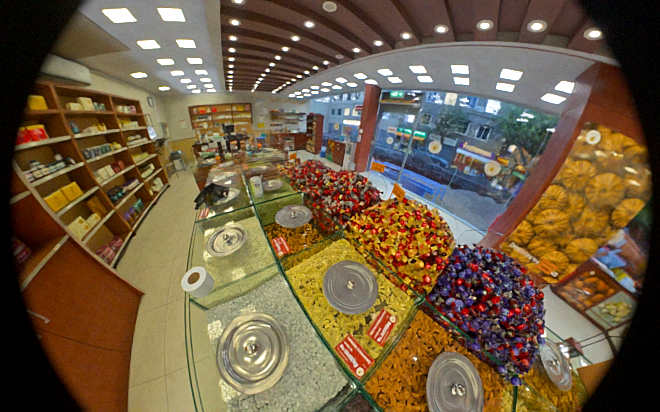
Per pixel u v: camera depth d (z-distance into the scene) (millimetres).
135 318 454
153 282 766
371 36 982
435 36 704
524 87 675
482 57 696
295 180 1015
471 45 601
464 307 258
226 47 1074
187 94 2763
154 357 349
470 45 607
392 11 582
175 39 665
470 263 334
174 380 310
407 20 650
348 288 386
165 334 504
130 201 1257
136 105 1178
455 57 910
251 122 4663
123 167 1014
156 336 459
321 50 1409
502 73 722
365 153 3850
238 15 623
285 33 1003
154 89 1677
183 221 1555
